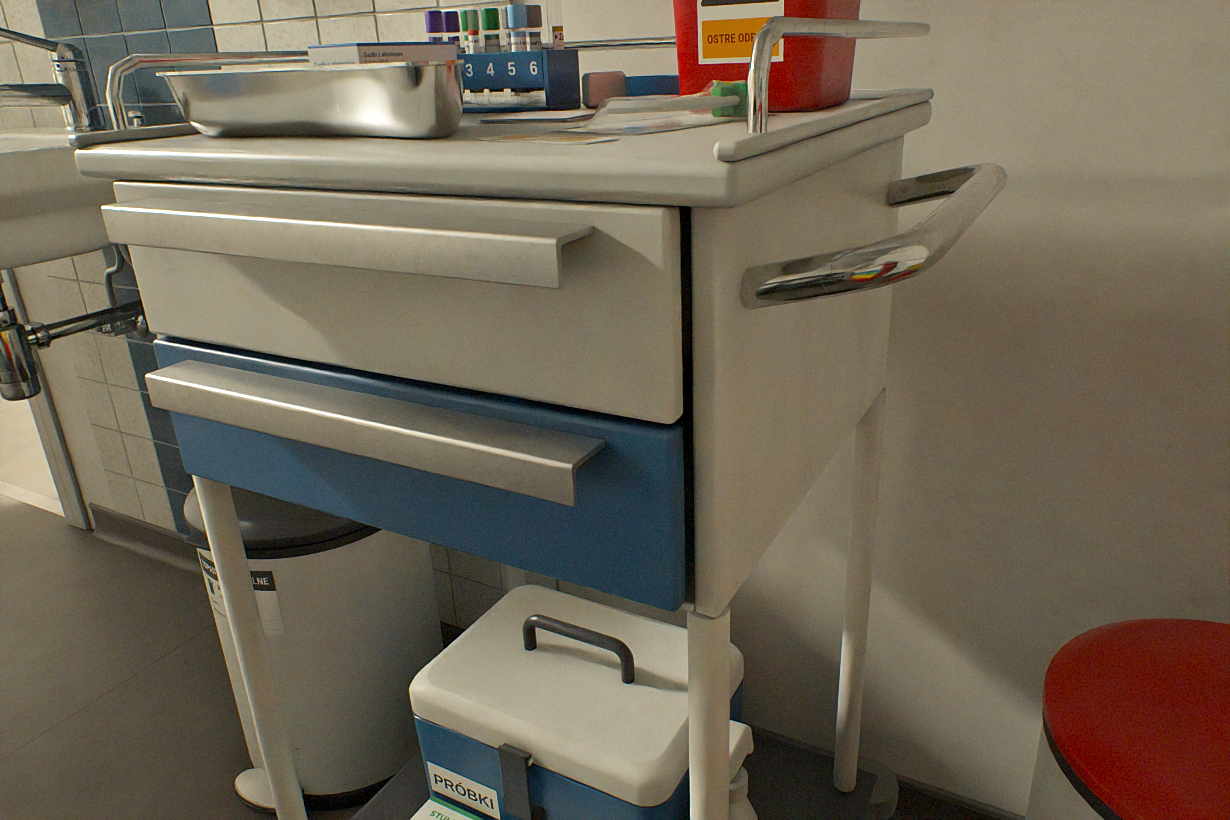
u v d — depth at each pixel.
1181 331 0.767
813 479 0.628
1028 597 0.920
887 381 0.913
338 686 1.085
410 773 1.026
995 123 0.781
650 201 0.401
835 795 0.972
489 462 0.461
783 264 0.435
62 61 1.267
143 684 1.403
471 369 0.491
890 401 0.919
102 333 1.472
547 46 0.866
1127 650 0.723
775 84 0.621
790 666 1.104
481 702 0.859
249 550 1.002
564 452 0.449
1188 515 0.816
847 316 0.646
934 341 0.875
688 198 0.390
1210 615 0.838
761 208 0.453
